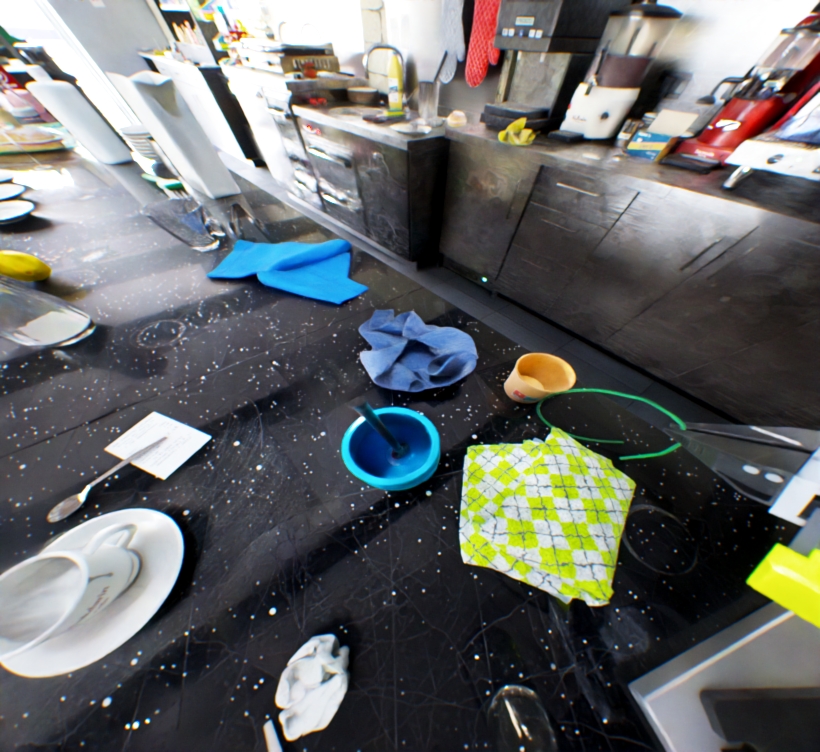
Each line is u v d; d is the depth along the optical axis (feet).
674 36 3.206
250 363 1.113
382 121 4.452
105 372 1.063
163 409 0.972
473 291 6.024
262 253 1.606
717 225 2.679
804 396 3.119
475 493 0.767
